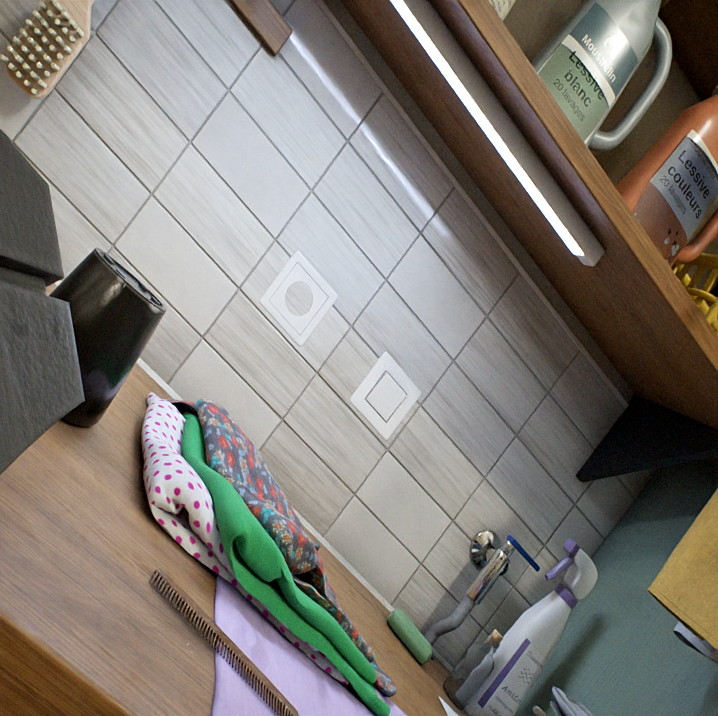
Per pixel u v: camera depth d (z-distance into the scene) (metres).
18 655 0.335
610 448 1.107
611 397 1.124
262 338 0.976
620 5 0.841
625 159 1.069
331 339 1.000
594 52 0.839
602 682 1.018
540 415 1.100
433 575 1.104
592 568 1.020
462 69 0.754
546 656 1.021
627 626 1.040
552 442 1.113
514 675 1.005
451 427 1.068
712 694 0.891
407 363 1.034
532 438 1.104
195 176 0.920
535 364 1.083
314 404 1.011
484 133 0.865
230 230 0.942
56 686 0.342
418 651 0.977
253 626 0.570
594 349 1.112
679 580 0.795
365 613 0.940
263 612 0.602
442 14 0.736
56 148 0.877
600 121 0.857
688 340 0.834
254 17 0.892
